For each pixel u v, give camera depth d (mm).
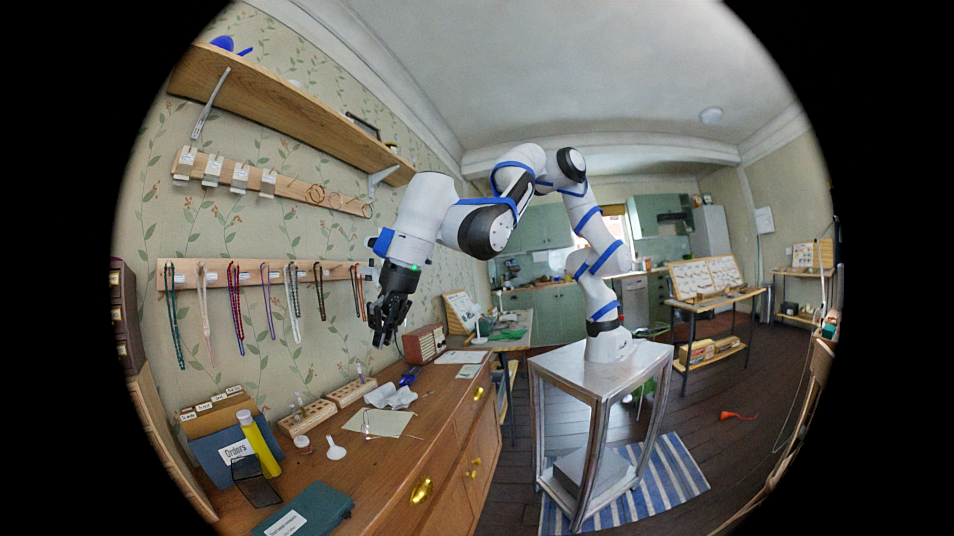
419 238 390
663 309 2710
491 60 1102
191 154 152
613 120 1763
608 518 476
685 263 1402
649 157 2074
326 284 703
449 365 931
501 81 1331
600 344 666
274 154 467
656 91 1144
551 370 687
